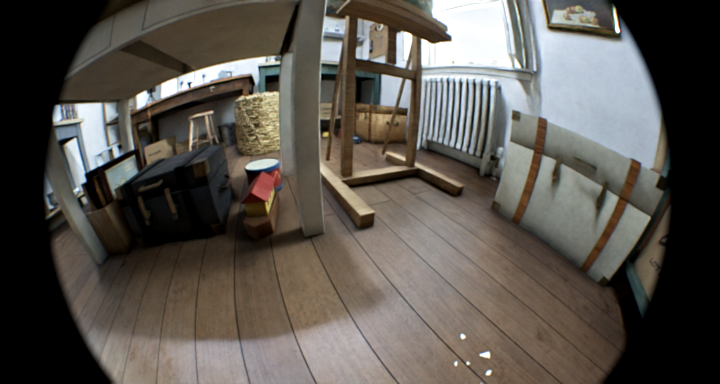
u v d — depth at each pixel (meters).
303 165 0.415
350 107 0.665
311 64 0.323
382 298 0.330
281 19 0.309
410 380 0.157
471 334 0.217
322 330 0.255
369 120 1.646
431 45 1.335
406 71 0.702
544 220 0.414
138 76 0.175
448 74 1.224
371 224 0.561
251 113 1.136
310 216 0.478
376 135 1.621
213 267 0.335
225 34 0.284
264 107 1.167
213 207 0.419
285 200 0.683
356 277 0.383
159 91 1.025
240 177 0.881
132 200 0.226
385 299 0.327
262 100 1.134
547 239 0.394
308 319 0.274
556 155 0.341
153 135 1.228
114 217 0.167
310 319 0.275
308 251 0.450
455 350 0.194
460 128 1.127
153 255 0.272
